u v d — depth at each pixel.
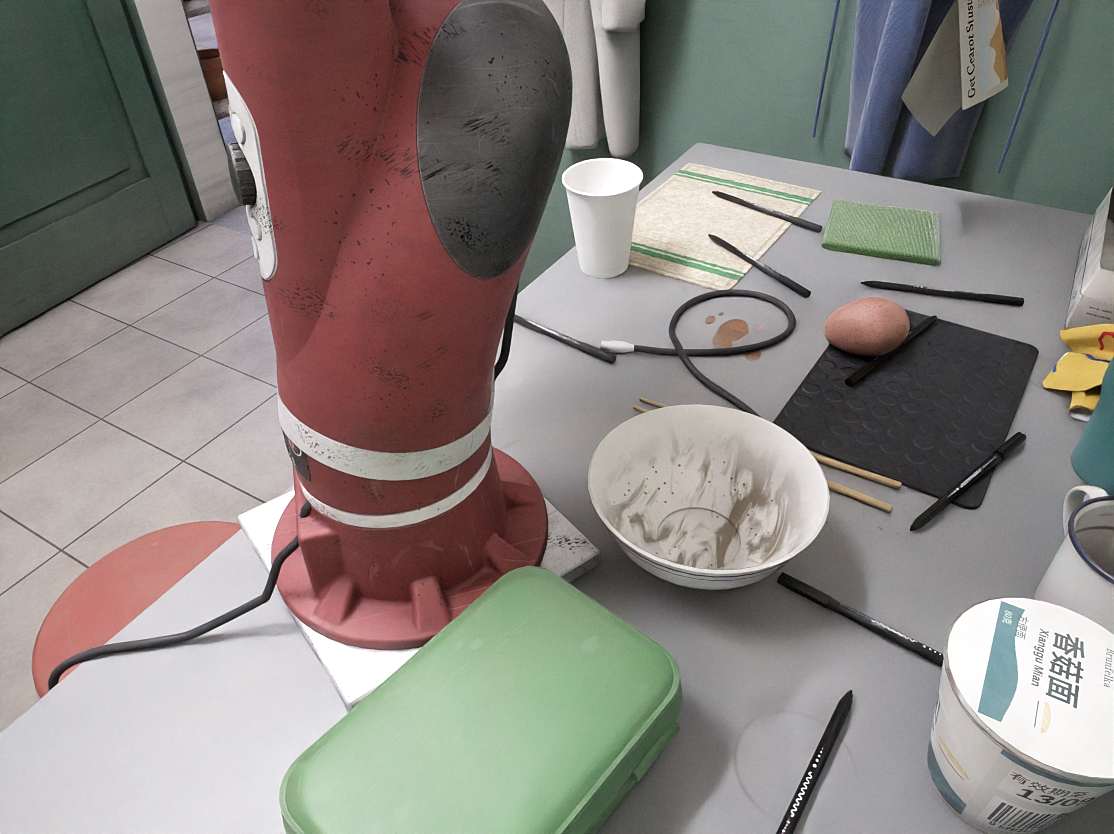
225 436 1.856
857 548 0.612
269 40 0.349
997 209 1.043
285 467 1.769
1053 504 0.641
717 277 0.926
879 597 0.576
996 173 1.373
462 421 0.481
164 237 2.592
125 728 0.515
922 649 0.534
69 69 2.182
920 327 0.818
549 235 1.971
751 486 0.623
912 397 0.744
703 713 0.511
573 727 0.428
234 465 1.779
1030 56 1.255
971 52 0.851
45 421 1.918
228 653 0.556
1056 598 0.534
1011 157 1.348
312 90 0.362
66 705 0.529
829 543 0.617
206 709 0.523
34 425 1.908
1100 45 1.202
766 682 0.527
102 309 2.309
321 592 0.552
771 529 0.593
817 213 1.049
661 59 1.570
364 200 0.397
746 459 0.629
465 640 0.472
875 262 0.946
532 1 0.413
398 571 0.535
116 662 0.553
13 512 1.685
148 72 2.433
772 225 1.022
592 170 0.917
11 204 2.138
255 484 1.730
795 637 0.553
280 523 0.613
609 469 0.606
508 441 0.719
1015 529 0.622
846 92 1.426
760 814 0.462
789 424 0.720
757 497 0.617
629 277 0.936
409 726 0.431
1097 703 0.394
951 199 1.070
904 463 0.677
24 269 2.209
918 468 0.672
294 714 0.519
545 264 2.031
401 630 0.535
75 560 1.578
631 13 1.423
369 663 0.528
